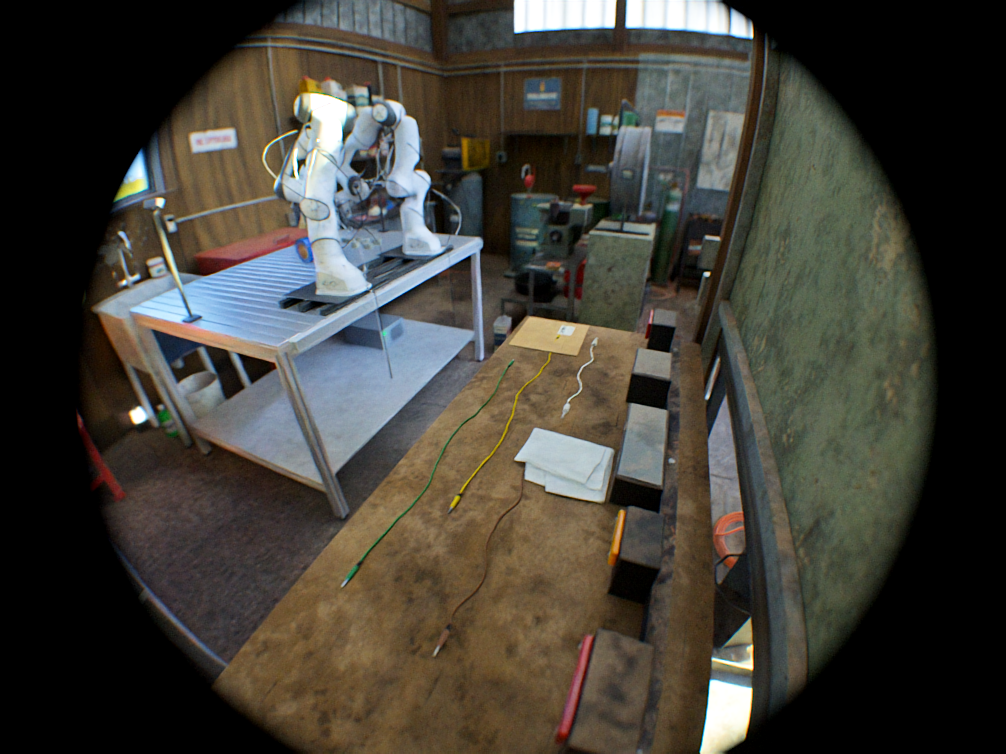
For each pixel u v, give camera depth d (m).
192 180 2.149
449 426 0.921
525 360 1.193
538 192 4.754
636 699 0.350
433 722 0.425
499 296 4.016
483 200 5.072
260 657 0.474
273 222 2.824
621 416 0.955
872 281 0.365
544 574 0.606
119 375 1.980
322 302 1.371
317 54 2.712
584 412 0.969
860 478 0.329
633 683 0.364
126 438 2.052
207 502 1.699
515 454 0.840
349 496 1.775
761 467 0.546
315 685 0.452
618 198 2.452
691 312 3.679
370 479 1.868
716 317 1.169
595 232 2.584
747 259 0.984
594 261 2.648
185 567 1.396
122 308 1.836
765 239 0.835
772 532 0.452
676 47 3.508
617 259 2.581
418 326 2.837
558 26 3.824
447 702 0.447
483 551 0.642
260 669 0.459
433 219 3.909
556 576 0.603
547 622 0.540
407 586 0.586
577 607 0.558
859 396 0.363
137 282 1.985
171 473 1.841
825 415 0.432
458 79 4.351
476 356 2.829
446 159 4.271
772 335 0.688
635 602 0.562
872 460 0.316
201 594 1.307
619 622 0.537
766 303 0.758
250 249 2.287
